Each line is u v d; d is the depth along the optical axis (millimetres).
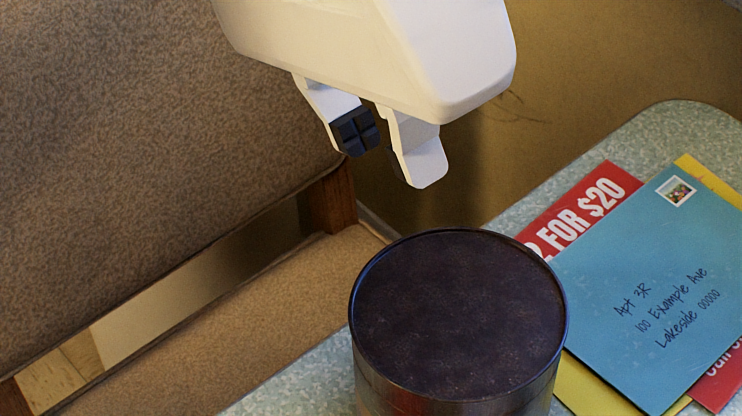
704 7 869
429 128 432
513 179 1225
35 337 908
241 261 1217
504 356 552
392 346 558
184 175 933
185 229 962
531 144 1164
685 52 915
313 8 409
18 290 869
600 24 982
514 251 598
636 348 694
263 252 1240
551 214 779
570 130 1099
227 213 993
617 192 792
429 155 441
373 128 493
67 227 873
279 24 450
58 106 816
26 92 786
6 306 869
